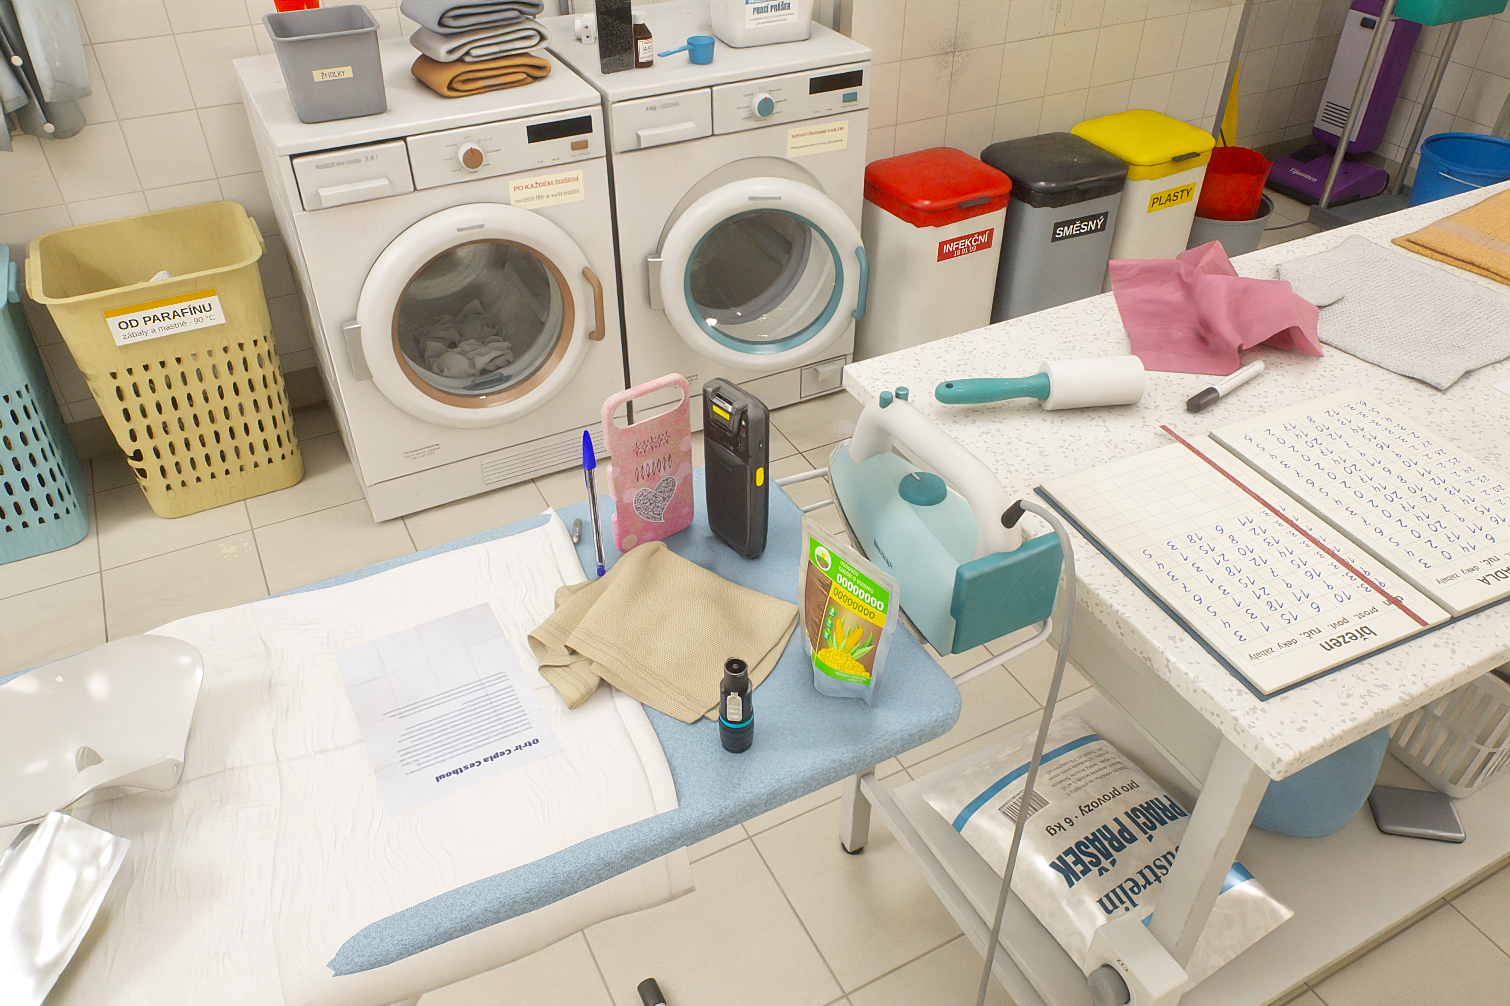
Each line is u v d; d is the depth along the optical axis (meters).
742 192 2.253
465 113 2.032
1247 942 1.401
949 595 0.883
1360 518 1.040
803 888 1.739
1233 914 1.403
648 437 0.928
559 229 2.213
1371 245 1.515
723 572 0.968
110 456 2.648
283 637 0.904
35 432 2.341
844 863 1.774
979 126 2.823
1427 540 1.015
